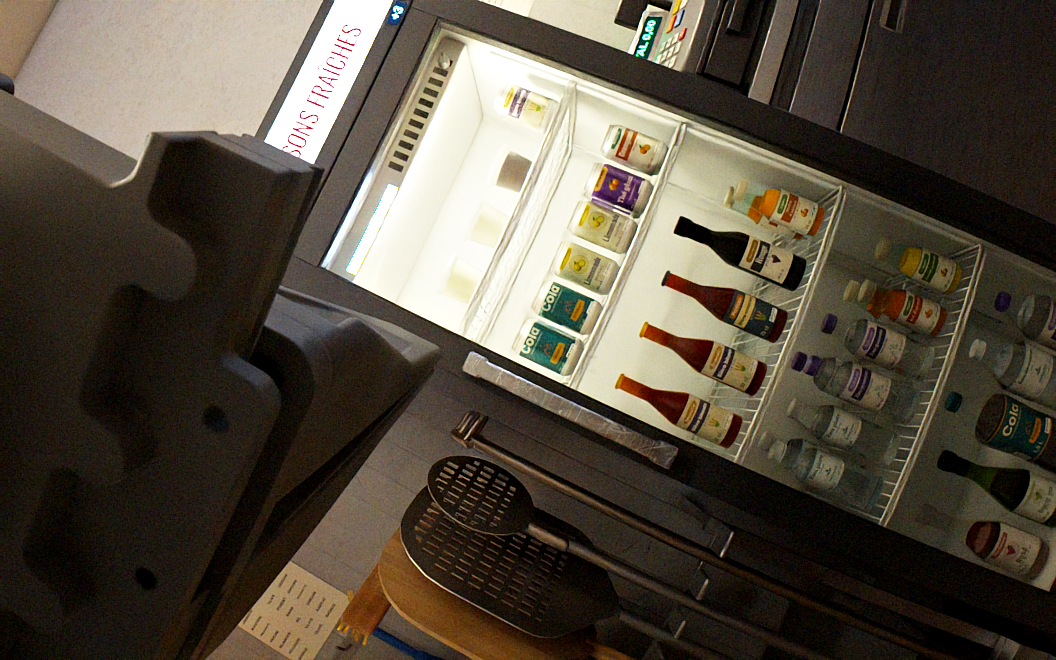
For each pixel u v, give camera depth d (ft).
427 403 6.002
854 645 3.960
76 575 0.257
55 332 0.250
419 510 4.610
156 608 0.245
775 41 4.185
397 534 4.666
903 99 3.794
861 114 3.889
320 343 0.278
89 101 6.349
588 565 4.257
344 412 0.316
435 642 5.288
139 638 0.248
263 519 0.279
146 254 0.235
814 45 4.133
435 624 3.992
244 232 0.239
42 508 0.253
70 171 0.251
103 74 6.383
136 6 6.479
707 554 3.808
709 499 4.882
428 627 3.967
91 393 0.250
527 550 4.355
